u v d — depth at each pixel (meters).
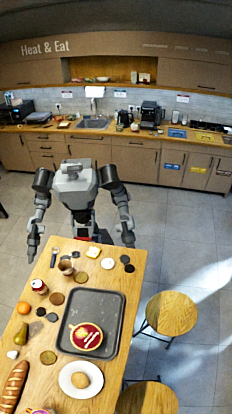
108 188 1.367
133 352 1.530
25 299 1.018
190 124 2.585
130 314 0.970
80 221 1.610
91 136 2.614
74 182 1.282
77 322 0.935
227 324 1.659
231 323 1.661
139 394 0.854
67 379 0.722
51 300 1.010
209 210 2.752
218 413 1.052
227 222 2.588
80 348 0.799
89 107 2.883
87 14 1.923
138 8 1.796
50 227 2.571
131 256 1.226
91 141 2.670
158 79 2.215
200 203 2.852
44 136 2.734
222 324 1.665
